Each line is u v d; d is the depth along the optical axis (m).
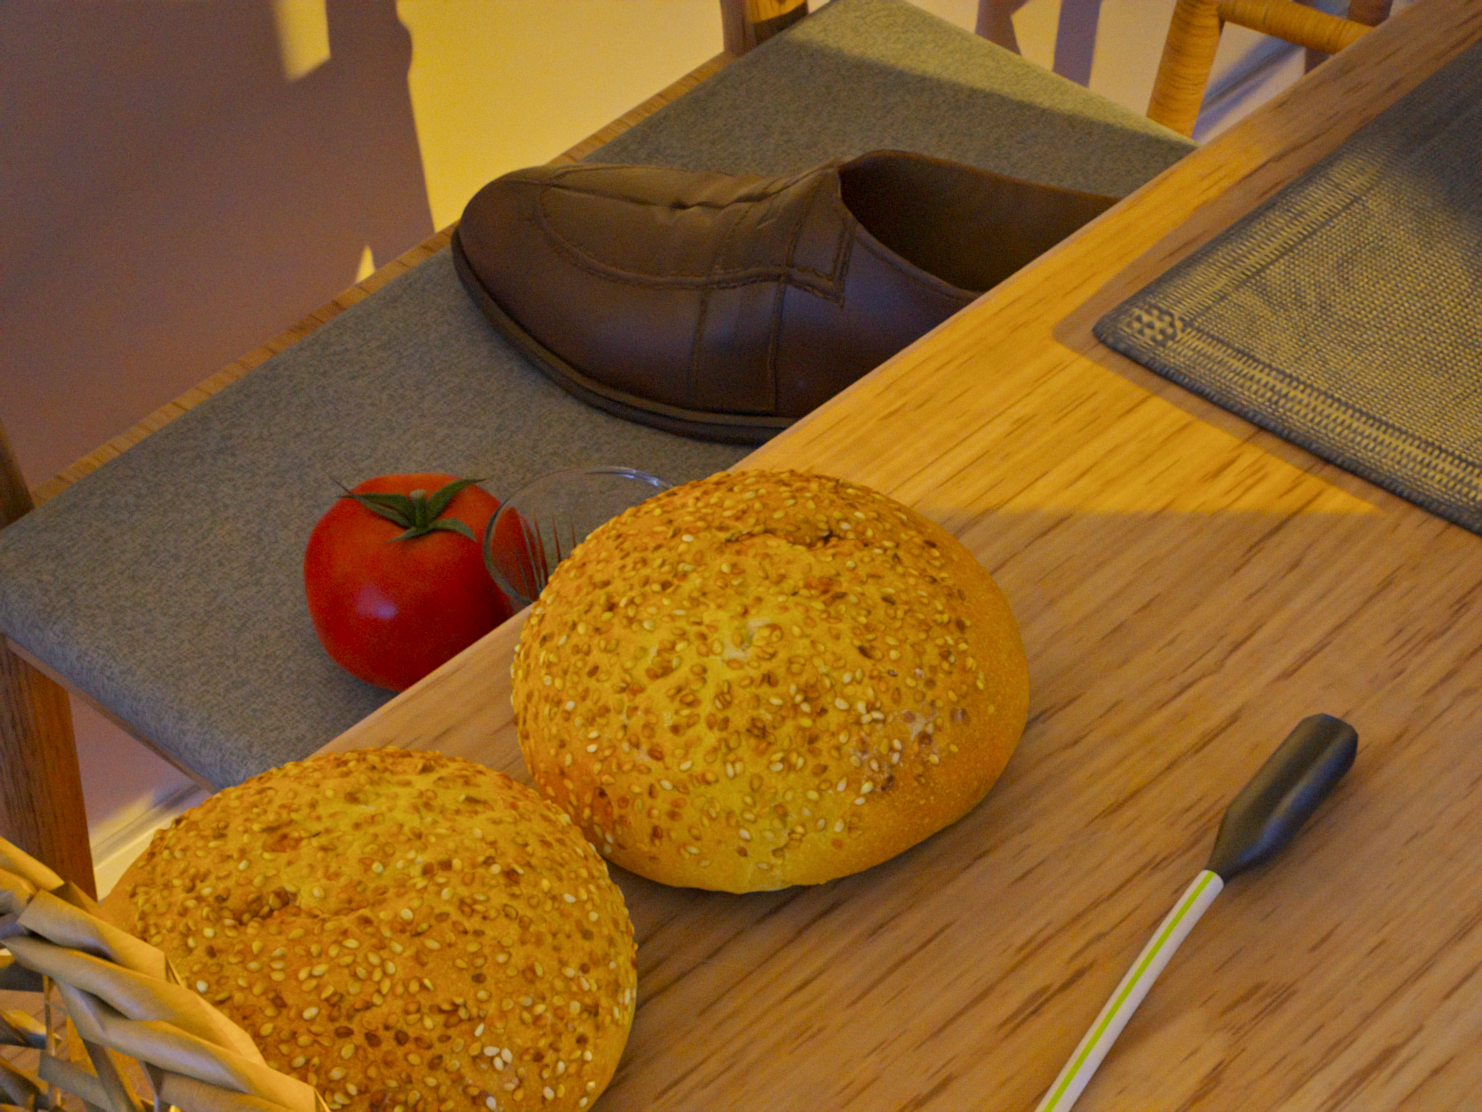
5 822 1.034
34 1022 0.338
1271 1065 0.400
